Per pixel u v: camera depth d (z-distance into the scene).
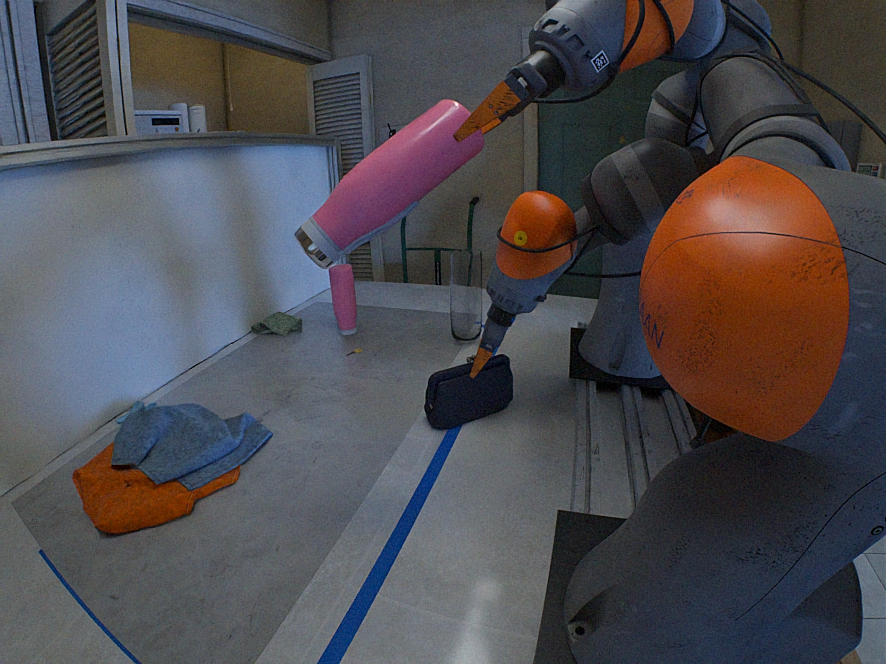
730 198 0.154
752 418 0.154
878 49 0.642
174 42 1.613
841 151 0.198
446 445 0.683
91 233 0.638
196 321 0.984
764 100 0.264
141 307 0.803
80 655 0.267
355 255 2.196
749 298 0.133
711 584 0.187
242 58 1.962
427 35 1.627
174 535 0.465
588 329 0.879
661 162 0.425
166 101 1.711
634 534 0.271
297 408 0.797
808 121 0.221
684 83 0.510
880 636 0.633
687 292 0.161
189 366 0.977
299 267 1.421
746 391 0.147
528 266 0.579
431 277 2.242
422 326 1.197
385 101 1.861
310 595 0.406
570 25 0.287
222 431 0.645
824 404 0.119
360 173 0.338
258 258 1.201
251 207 1.128
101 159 0.618
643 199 0.451
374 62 1.772
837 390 0.113
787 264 0.121
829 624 0.156
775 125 0.226
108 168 0.641
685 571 0.205
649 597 0.231
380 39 1.701
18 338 0.504
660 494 0.258
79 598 0.333
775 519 0.168
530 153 1.745
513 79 0.299
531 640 0.347
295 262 1.392
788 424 0.139
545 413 0.758
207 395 0.844
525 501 0.550
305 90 1.957
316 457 0.654
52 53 0.607
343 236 0.355
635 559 0.257
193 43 1.738
